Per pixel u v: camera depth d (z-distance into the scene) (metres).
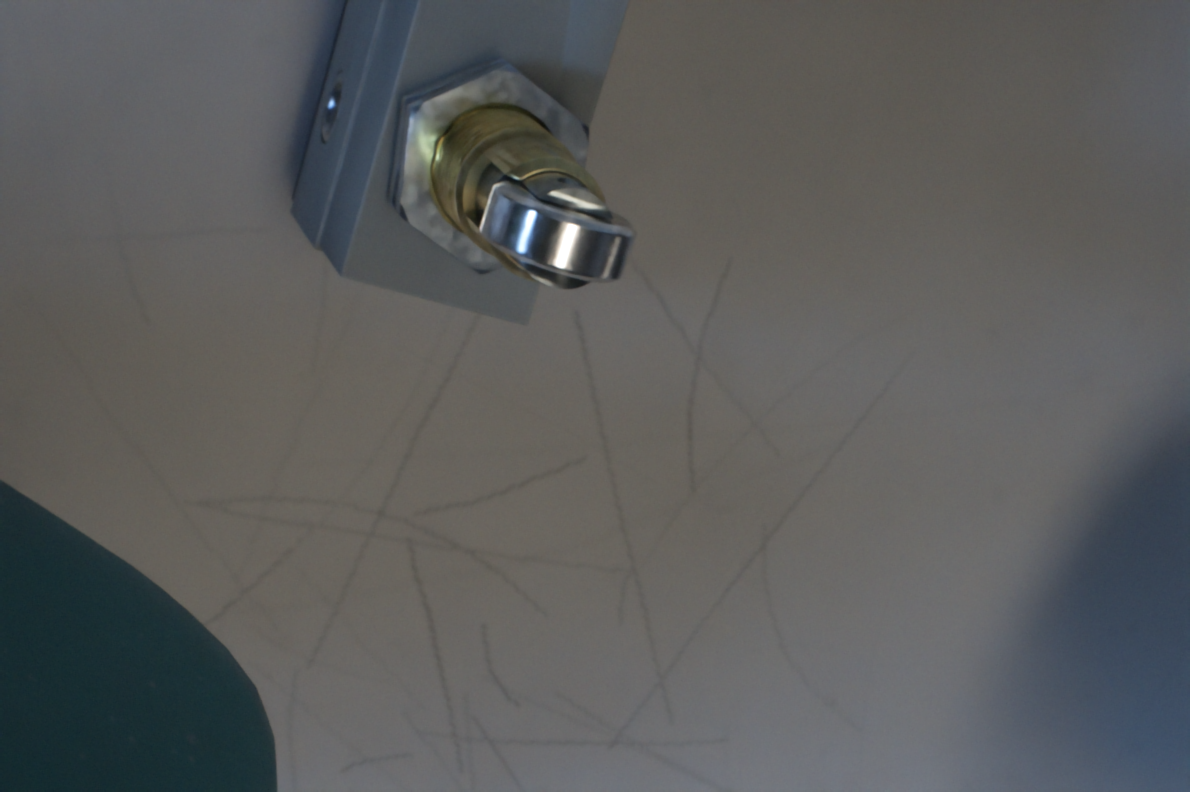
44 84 0.254
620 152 0.277
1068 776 0.338
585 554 0.298
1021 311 0.303
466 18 0.224
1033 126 0.292
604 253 0.199
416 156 0.221
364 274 0.231
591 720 0.309
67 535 0.099
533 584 0.298
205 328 0.271
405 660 0.297
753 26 0.275
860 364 0.299
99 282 0.265
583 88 0.230
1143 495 0.321
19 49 0.251
